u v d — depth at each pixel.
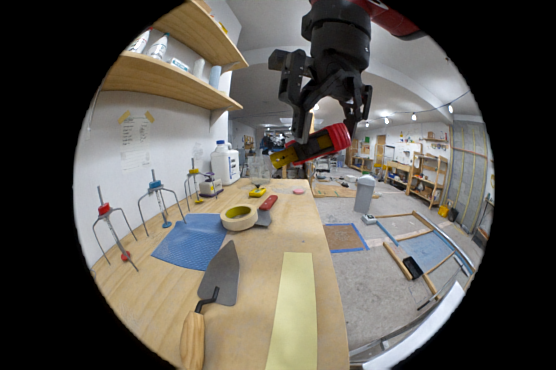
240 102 2.882
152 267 0.145
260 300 0.150
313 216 0.418
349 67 0.097
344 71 0.092
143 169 0.293
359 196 1.962
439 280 0.328
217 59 0.474
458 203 0.919
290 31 0.715
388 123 3.491
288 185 0.766
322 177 4.246
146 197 0.313
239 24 0.497
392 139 3.840
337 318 0.110
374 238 1.324
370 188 1.801
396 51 0.483
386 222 1.622
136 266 0.119
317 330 0.096
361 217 1.858
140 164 0.275
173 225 0.316
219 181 0.617
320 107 3.356
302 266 0.223
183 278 0.157
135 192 0.258
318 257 0.245
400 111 2.079
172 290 0.121
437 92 0.615
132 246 0.164
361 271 0.901
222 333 0.081
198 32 0.175
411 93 0.994
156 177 0.366
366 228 1.556
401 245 1.074
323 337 0.083
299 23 0.559
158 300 0.084
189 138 0.548
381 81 1.112
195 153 0.616
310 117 0.124
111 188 0.143
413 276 0.573
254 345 0.072
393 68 0.873
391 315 0.367
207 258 0.223
